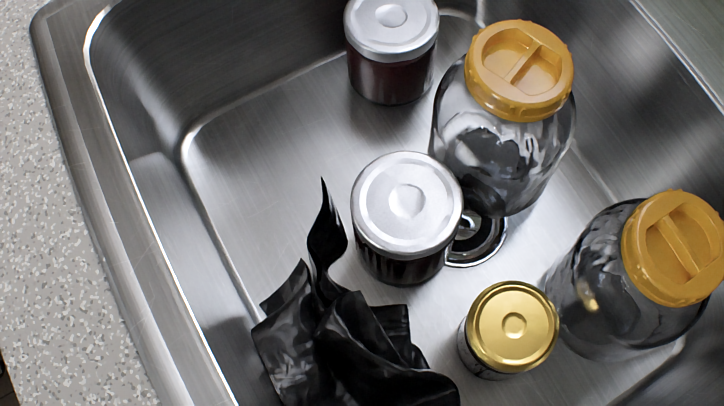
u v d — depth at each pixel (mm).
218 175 585
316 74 620
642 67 441
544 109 395
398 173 475
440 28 635
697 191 446
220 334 386
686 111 417
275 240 561
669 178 473
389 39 522
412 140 591
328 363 491
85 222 369
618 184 547
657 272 353
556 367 514
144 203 374
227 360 365
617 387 505
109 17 432
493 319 441
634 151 502
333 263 552
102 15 425
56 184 379
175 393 328
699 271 353
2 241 366
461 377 515
